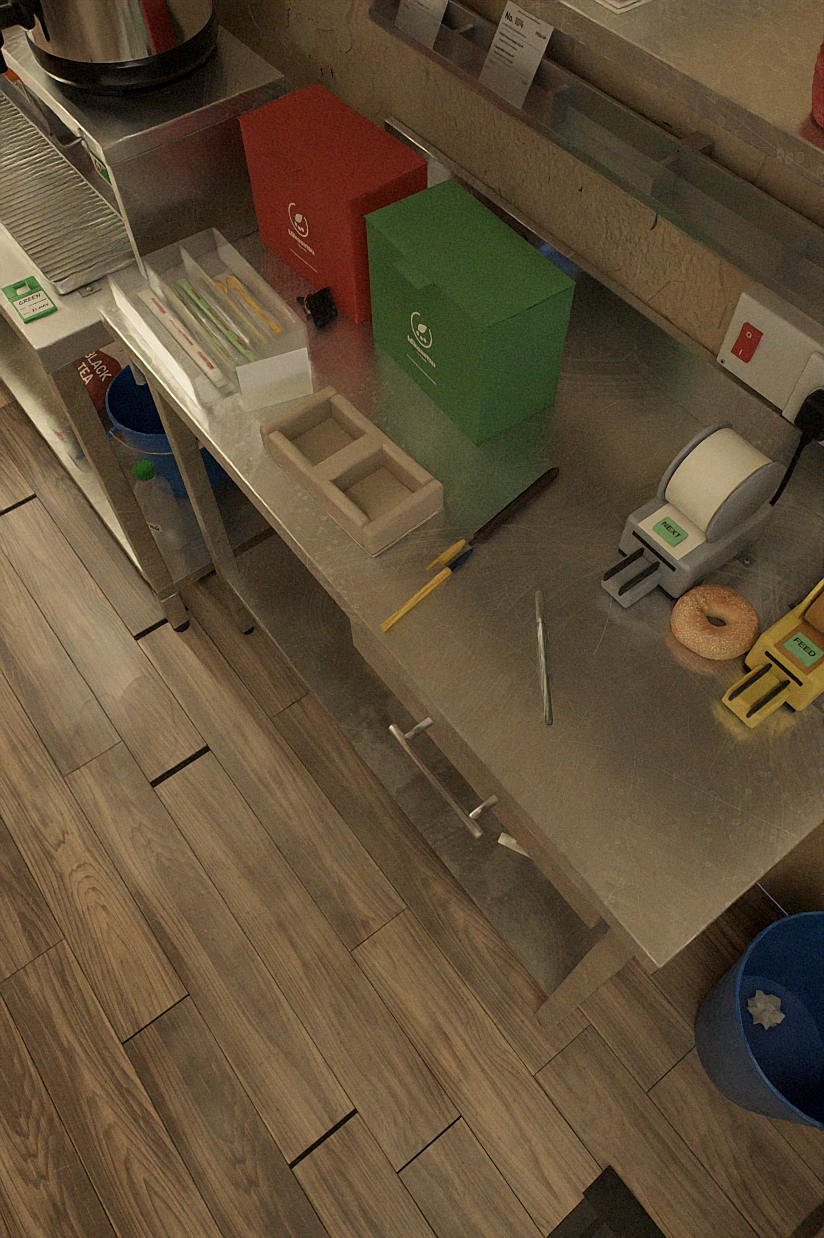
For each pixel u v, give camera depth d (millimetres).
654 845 788
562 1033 1480
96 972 1538
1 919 1586
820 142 521
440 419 1056
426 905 1590
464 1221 1347
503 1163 1385
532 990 1515
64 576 1968
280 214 1139
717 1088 1432
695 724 848
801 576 934
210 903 1596
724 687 868
